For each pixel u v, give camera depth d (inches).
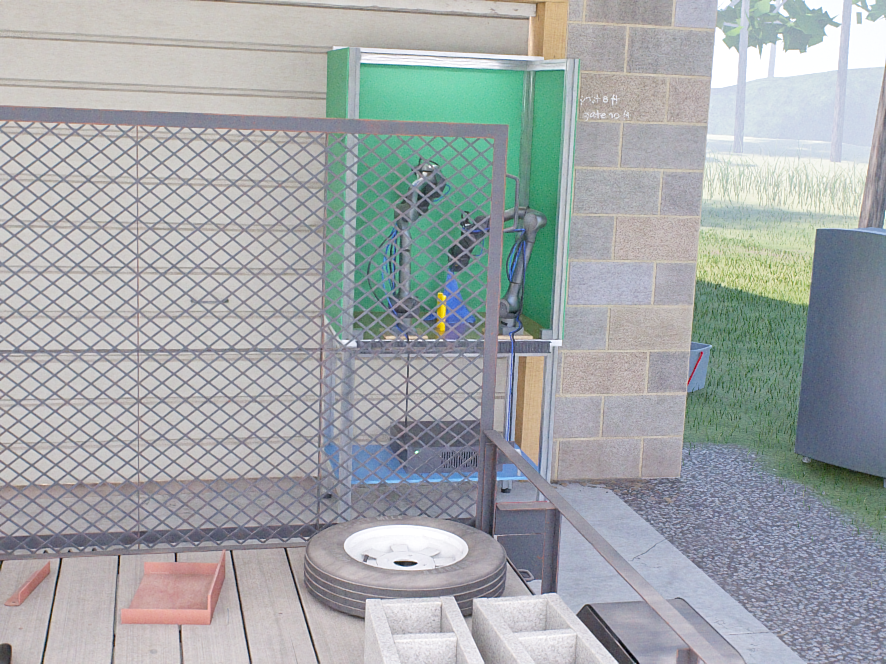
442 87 201.11
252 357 212.40
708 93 215.63
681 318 222.55
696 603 170.85
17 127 196.54
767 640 160.02
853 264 225.77
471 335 188.74
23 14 193.35
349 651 113.81
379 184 201.90
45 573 127.59
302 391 215.00
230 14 200.44
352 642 115.69
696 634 90.37
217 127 130.00
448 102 201.79
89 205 200.98
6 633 114.59
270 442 215.70
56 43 195.24
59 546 135.83
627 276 218.63
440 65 198.80
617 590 174.17
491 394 142.69
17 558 132.12
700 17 212.71
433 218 204.89
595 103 211.30
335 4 203.02
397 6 205.36
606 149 213.31
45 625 116.59
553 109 192.87
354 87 175.10
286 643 114.89
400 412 219.84
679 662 91.71
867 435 227.17
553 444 221.41
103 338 131.48
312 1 202.07
